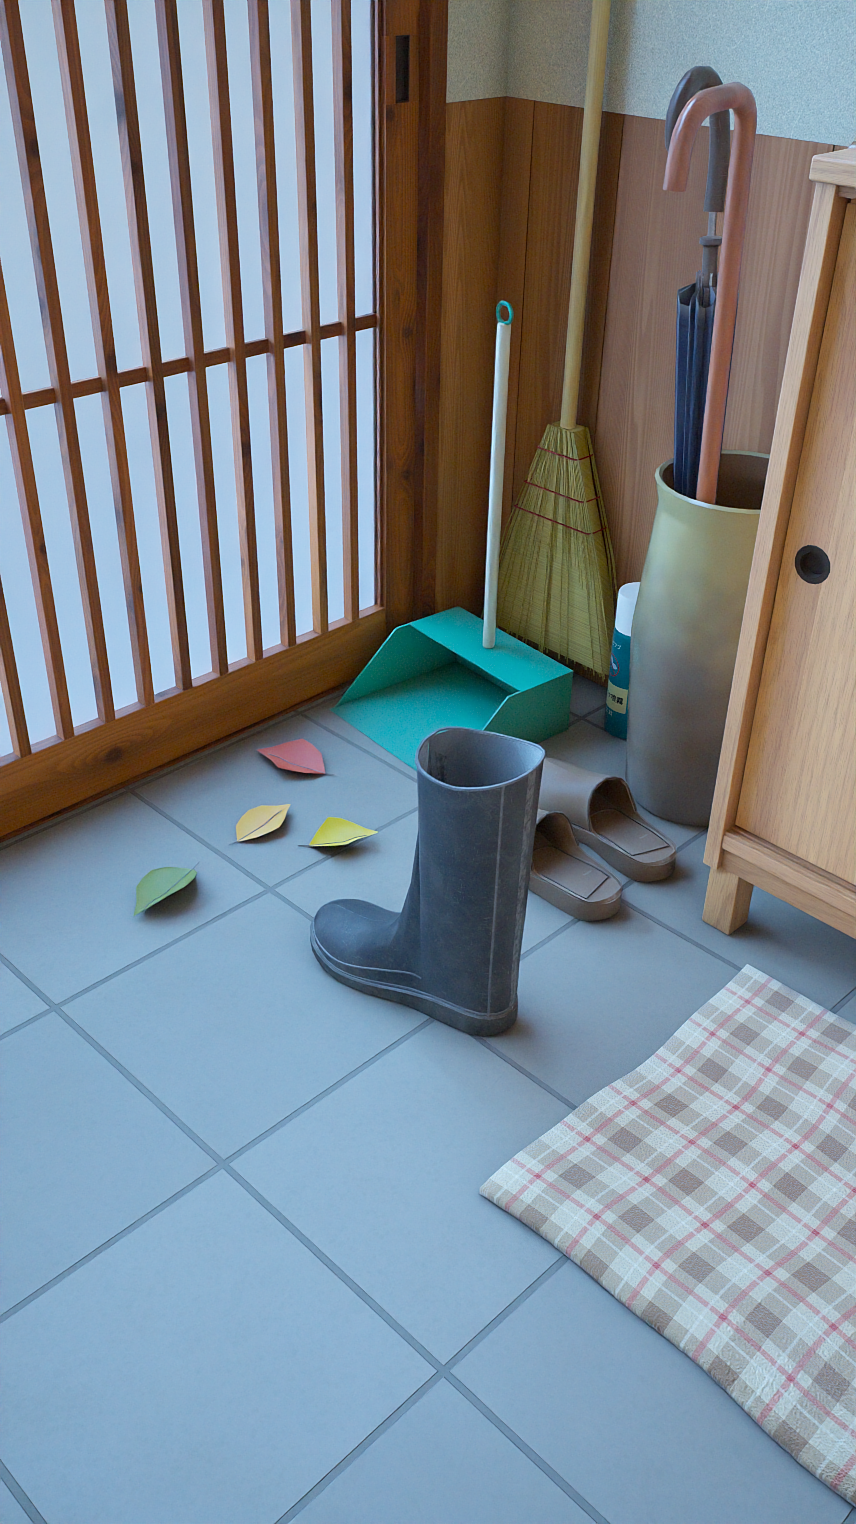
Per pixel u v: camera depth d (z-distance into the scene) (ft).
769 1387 3.636
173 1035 4.722
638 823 5.705
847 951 5.190
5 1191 4.151
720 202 4.941
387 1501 3.391
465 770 4.527
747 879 5.054
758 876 5.008
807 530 4.350
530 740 6.362
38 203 4.663
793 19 4.927
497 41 5.778
